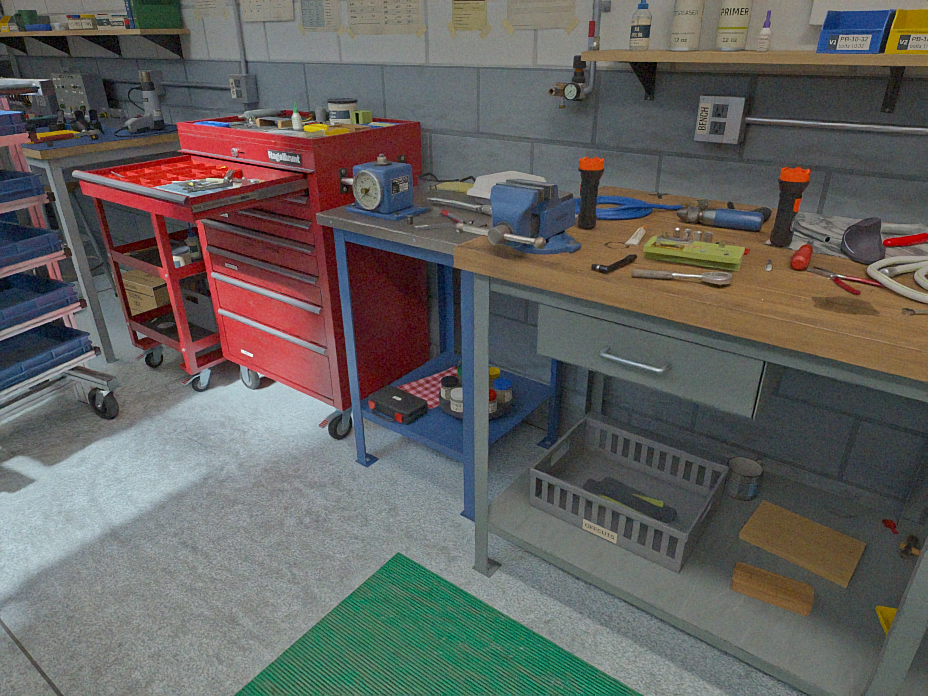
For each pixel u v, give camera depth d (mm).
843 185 1466
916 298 1014
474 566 1718
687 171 1665
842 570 1436
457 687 1400
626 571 1465
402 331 2304
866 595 1395
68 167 2675
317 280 1987
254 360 2396
